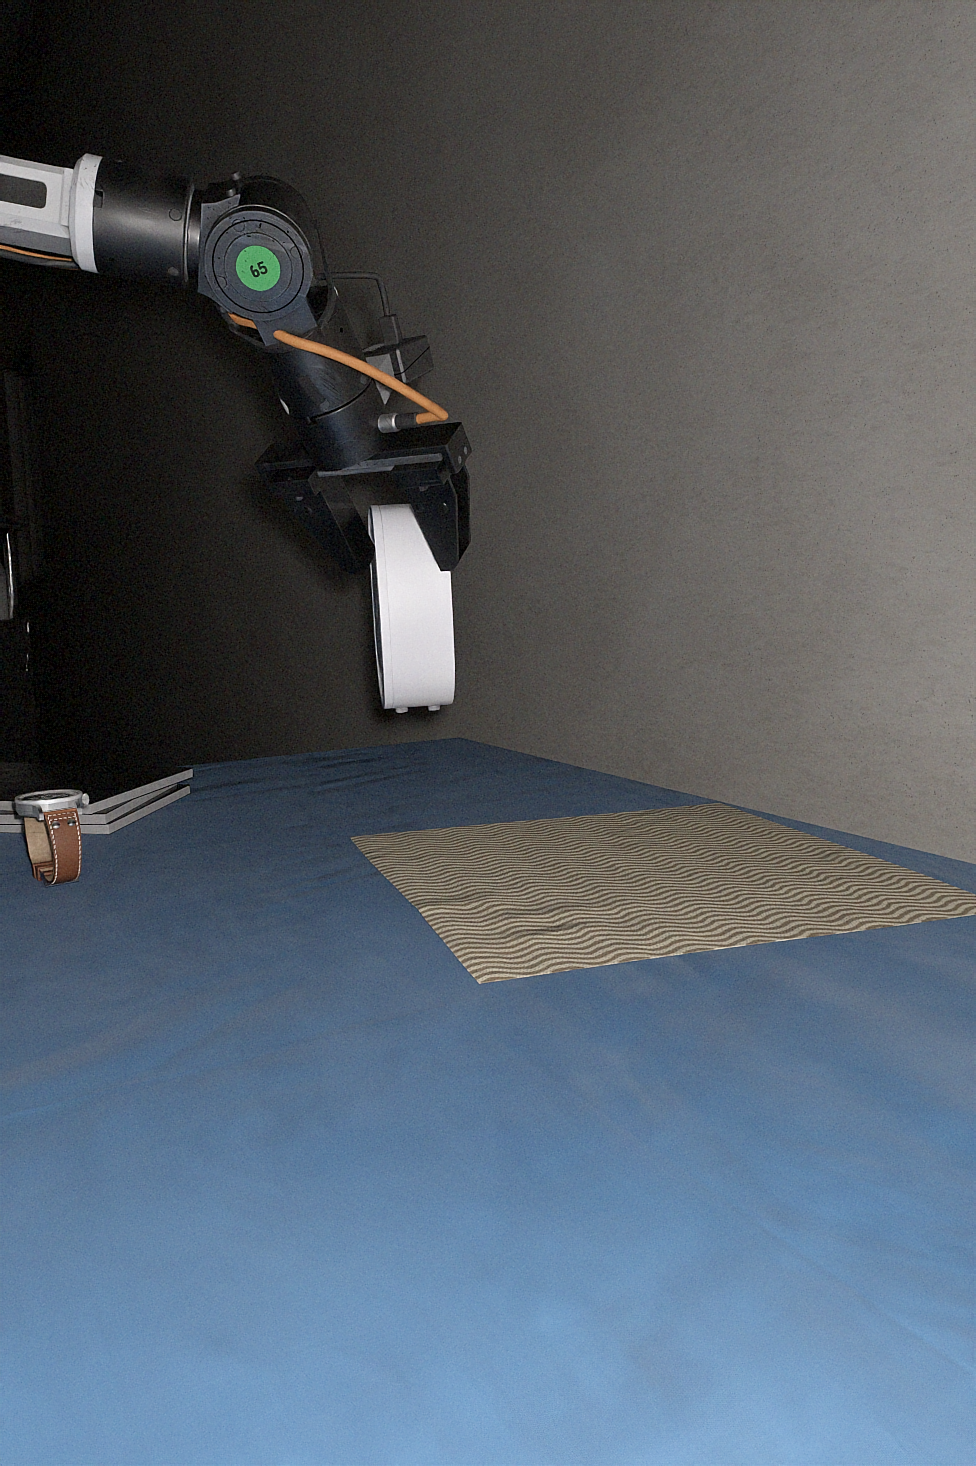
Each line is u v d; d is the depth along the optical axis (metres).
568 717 1.426
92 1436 0.259
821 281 1.000
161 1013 0.513
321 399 0.622
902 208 0.918
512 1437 0.257
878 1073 0.440
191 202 0.561
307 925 0.641
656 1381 0.274
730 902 0.669
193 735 3.102
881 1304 0.301
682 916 0.643
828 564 1.022
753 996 0.522
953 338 0.887
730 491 1.127
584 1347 0.286
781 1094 0.424
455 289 1.584
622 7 1.207
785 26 1.010
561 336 1.364
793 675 1.073
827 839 0.828
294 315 0.588
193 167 2.628
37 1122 0.411
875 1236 0.332
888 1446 0.252
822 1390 0.270
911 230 0.913
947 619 0.916
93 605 4.253
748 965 0.564
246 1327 0.296
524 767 1.163
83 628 4.490
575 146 1.304
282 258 0.564
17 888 0.729
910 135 0.905
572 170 1.314
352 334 0.622
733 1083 0.433
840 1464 0.247
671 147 1.159
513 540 1.506
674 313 1.178
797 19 0.997
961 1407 0.264
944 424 0.902
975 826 0.910
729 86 1.078
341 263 1.925
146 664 3.541
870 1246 0.327
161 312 2.998
